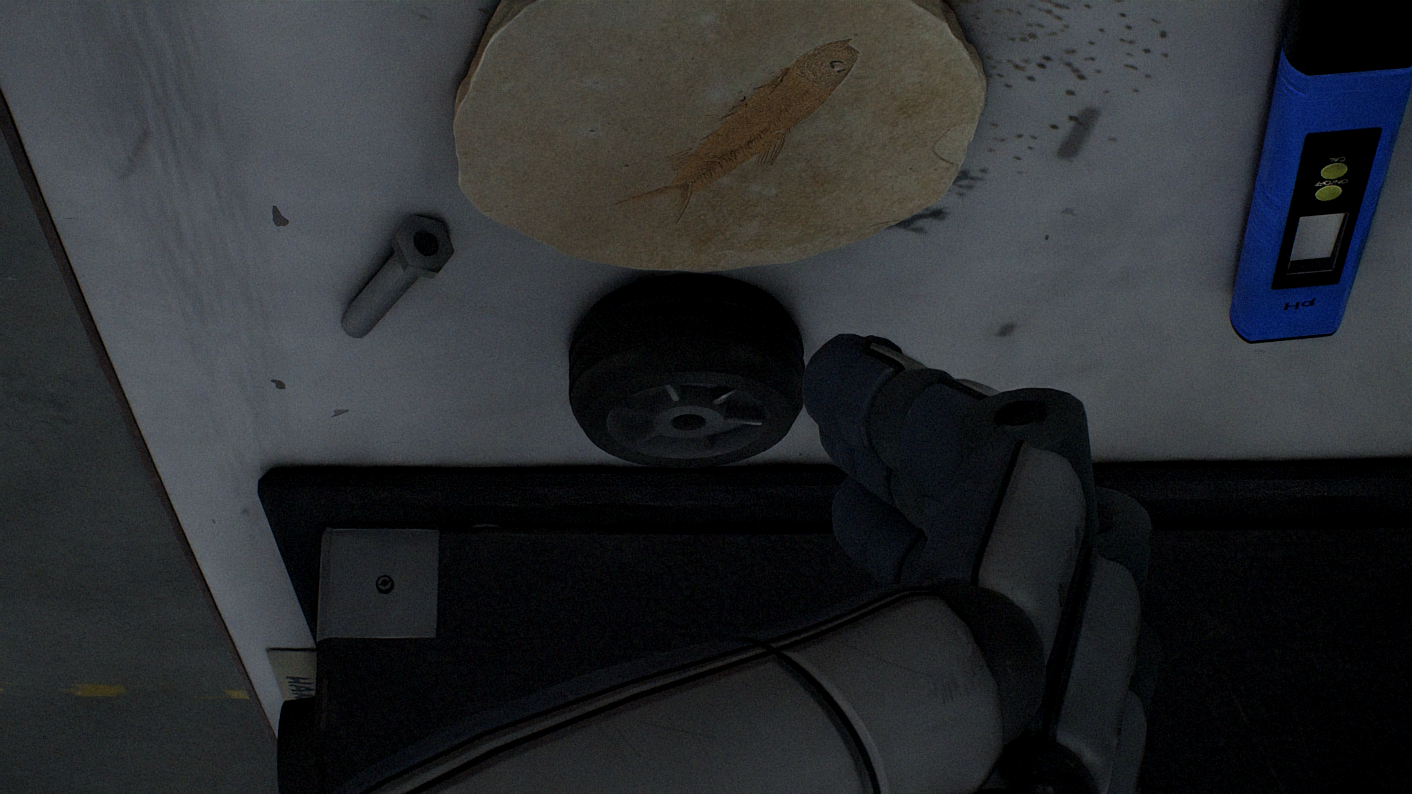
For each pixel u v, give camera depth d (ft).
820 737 0.504
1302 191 1.347
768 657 0.518
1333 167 1.319
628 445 1.596
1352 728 1.810
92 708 10.872
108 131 1.309
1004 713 0.537
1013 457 0.615
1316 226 1.406
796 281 1.532
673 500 1.818
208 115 1.299
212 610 2.140
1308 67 1.218
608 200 1.361
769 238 1.415
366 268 1.491
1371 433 1.827
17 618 9.533
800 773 0.499
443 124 1.323
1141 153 1.382
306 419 1.721
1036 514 0.590
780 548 1.852
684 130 1.288
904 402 0.686
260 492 1.795
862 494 0.835
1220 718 1.806
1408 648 1.853
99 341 1.574
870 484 0.780
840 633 0.526
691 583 1.829
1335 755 1.797
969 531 0.581
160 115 1.296
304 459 1.796
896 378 0.697
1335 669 1.837
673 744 0.493
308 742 1.851
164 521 8.468
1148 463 1.865
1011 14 1.233
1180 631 1.844
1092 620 0.642
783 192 1.360
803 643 0.523
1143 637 0.744
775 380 1.509
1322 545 1.897
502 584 1.813
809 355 1.645
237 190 1.384
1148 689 0.730
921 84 1.248
